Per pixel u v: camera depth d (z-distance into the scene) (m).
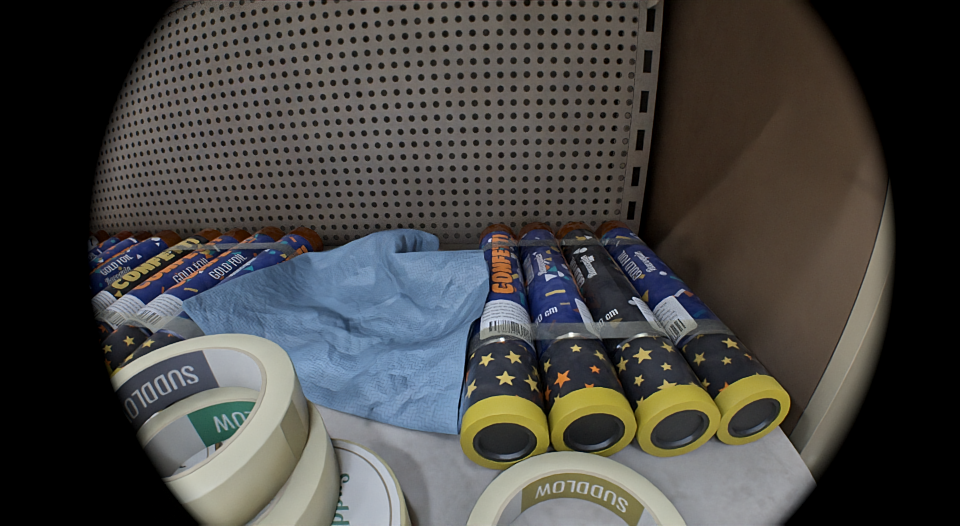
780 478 0.174
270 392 0.130
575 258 0.371
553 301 0.278
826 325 0.206
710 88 0.337
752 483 0.175
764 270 0.271
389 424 0.229
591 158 0.469
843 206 0.192
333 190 0.491
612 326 0.257
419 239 0.391
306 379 0.259
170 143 0.462
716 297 0.341
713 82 0.331
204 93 0.435
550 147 0.464
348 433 0.221
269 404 0.124
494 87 0.436
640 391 0.200
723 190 0.327
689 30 0.365
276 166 0.477
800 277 0.232
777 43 0.236
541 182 0.483
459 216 0.504
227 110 0.446
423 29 0.409
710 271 0.352
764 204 0.270
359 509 0.132
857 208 0.180
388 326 0.325
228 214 0.506
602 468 0.172
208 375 0.157
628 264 0.354
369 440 0.217
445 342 0.255
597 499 0.174
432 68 0.427
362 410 0.234
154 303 0.275
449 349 0.246
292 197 0.495
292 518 0.106
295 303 0.344
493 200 0.494
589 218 0.502
